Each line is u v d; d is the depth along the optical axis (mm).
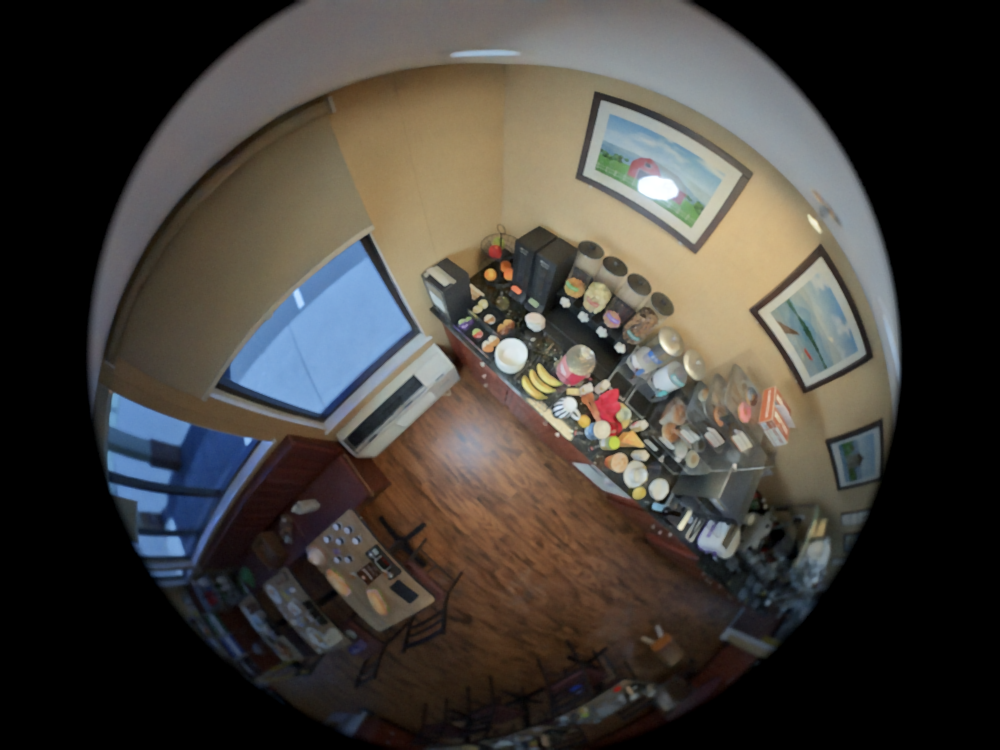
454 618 1223
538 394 1130
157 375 214
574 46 90
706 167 351
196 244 230
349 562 861
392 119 452
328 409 1347
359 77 202
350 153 459
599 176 664
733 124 115
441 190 831
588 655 920
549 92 486
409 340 1557
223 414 567
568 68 357
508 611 1267
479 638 1117
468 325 1318
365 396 1423
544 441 1736
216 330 416
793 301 328
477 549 1538
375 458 1832
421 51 121
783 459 543
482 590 1369
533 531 1601
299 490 1246
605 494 1578
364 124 409
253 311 523
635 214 684
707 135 273
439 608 1267
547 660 943
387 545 1513
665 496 926
